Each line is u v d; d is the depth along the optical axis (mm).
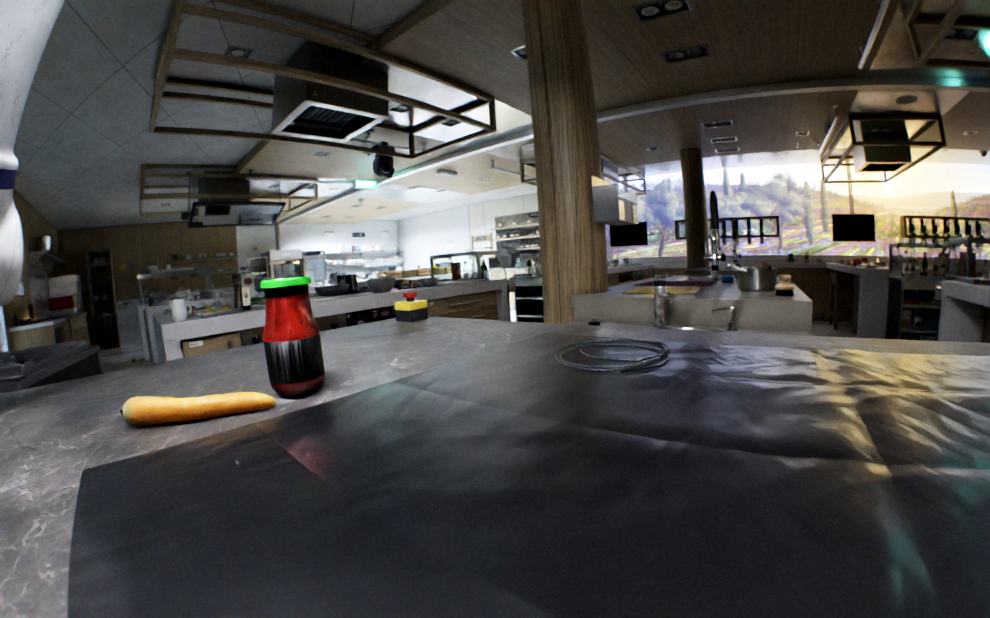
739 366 449
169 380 504
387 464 276
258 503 211
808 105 2640
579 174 1582
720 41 1920
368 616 132
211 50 1698
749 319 1157
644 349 587
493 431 331
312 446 303
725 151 4486
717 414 318
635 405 365
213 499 207
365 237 10632
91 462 220
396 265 11570
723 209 6041
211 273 7027
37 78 1070
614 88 2821
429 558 173
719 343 584
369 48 2043
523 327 870
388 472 264
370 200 7223
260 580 144
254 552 164
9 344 2030
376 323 1072
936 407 222
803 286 5051
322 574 155
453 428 342
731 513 181
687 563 151
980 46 909
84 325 4355
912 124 2385
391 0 1687
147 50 1428
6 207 240
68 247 4614
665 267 6474
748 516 175
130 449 259
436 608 139
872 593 92
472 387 458
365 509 215
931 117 2063
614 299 1463
